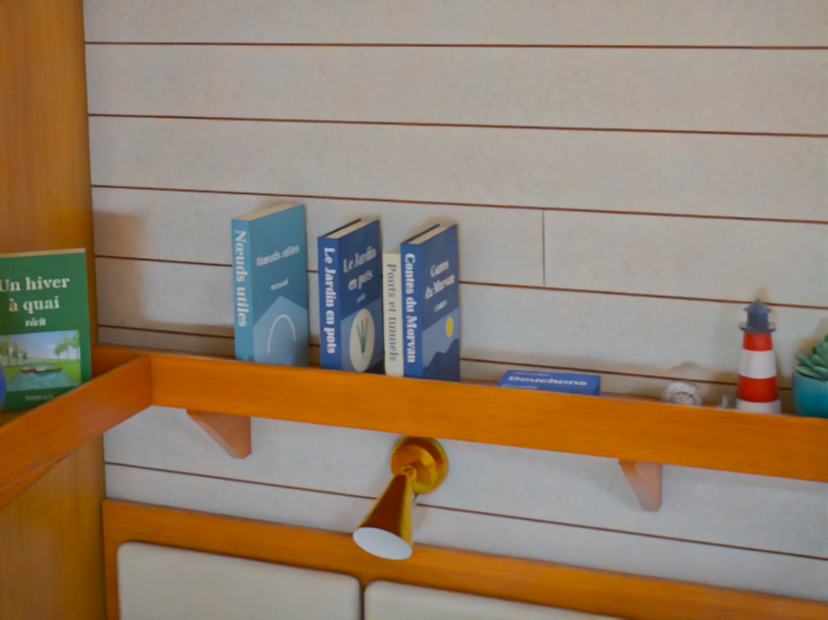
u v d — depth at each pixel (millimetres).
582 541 1656
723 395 1501
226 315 1801
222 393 1637
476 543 1706
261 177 1761
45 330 1606
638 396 1604
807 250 1526
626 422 1462
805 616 1553
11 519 1721
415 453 1696
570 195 1617
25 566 1747
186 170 1800
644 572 1632
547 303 1641
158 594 1827
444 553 1706
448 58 1654
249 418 1797
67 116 1806
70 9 1807
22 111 1725
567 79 1604
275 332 1686
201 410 1651
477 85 1644
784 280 1538
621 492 1632
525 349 1657
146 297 1842
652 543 1625
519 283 1651
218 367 1635
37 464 1477
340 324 1599
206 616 1803
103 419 1583
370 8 1683
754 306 1479
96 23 1826
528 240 1641
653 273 1591
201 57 1774
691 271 1575
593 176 1605
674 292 1584
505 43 1626
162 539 1854
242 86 1758
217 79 1769
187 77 1785
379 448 1741
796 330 1539
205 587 1799
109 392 1592
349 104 1707
